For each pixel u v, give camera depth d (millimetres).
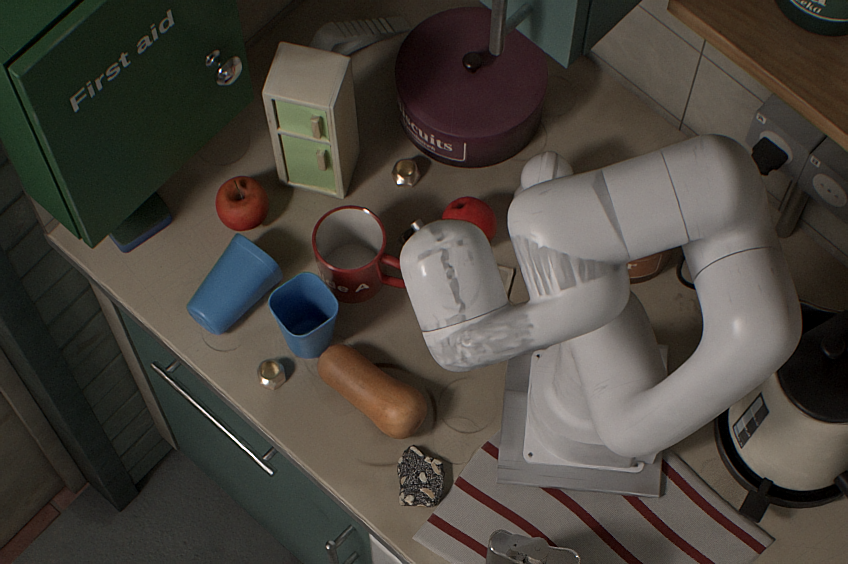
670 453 1805
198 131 1746
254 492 2393
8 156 1692
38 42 1415
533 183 1795
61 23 1419
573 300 1314
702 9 1336
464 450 1807
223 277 1798
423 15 1944
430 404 1820
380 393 1768
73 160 1584
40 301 1998
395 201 1882
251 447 1915
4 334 2003
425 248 1315
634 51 1839
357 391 1776
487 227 1820
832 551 1779
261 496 2373
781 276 1353
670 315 1847
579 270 1307
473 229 1324
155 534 2697
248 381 1827
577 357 1552
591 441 1720
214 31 1617
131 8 1468
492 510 1789
